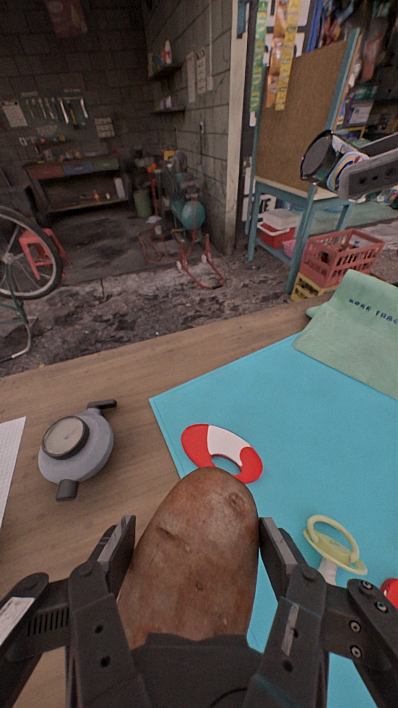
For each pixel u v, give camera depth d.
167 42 2.300
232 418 0.272
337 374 0.305
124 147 4.100
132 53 3.385
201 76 2.077
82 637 0.060
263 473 0.229
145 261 2.778
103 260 2.884
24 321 1.819
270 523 0.120
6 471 0.248
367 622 0.071
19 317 2.071
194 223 2.500
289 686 0.050
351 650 0.074
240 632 0.098
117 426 0.277
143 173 4.448
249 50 1.664
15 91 3.305
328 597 0.082
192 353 0.353
